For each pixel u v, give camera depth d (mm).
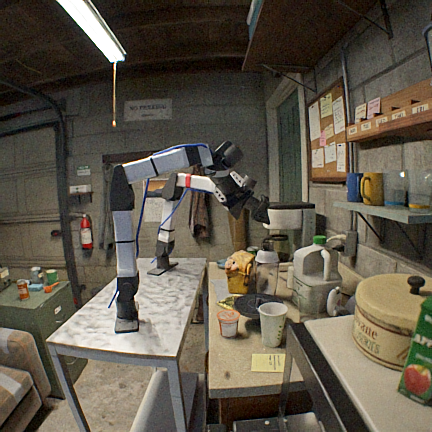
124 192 715
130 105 2539
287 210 1262
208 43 2177
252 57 1160
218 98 2541
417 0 429
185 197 2708
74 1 841
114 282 1129
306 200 1536
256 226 2763
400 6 503
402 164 682
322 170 1274
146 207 2716
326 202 1287
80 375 1711
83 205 2713
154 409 1173
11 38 1466
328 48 997
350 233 980
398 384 238
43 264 2767
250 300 858
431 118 280
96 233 2765
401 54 574
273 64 1228
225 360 654
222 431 483
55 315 1523
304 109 1445
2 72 1969
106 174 2535
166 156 739
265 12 763
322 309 861
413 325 256
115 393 1562
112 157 2612
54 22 1447
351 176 809
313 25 820
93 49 2011
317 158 1319
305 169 1510
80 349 642
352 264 1031
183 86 2521
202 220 2568
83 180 2669
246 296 891
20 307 1307
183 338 733
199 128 2593
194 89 2523
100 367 1833
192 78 2502
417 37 486
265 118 2554
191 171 2666
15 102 2499
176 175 1153
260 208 1094
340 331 394
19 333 1214
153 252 2803
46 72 2159
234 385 556
